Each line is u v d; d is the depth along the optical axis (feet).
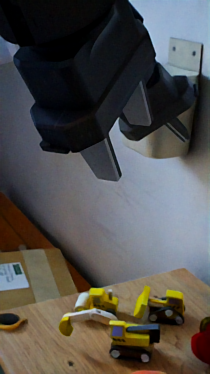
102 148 1.362
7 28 1.121
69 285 3.529
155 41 3.270
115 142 3.875
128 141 3.117
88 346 2.479
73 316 2.430
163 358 2.416
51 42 1.177
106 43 1.229
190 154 3.121
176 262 3.399
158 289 2.949
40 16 1.068
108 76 1.254
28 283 3.535
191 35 2.962
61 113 1.249
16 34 1.106
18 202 5.970
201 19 2.869
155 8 3.221
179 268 3.378
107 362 2.380
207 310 2.775
